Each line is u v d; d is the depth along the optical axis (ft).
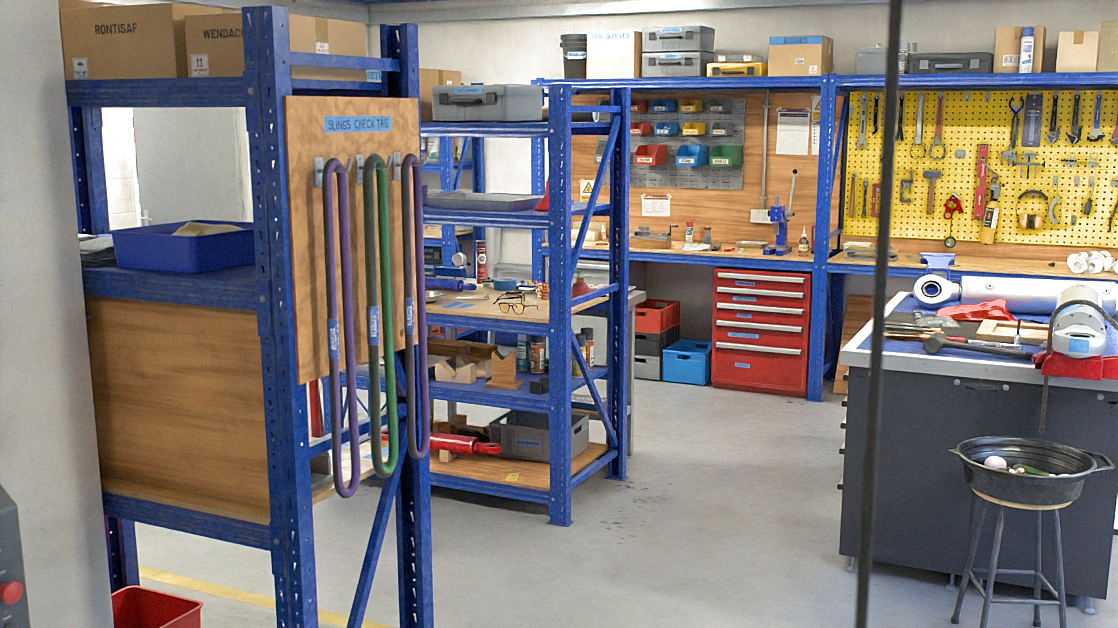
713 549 14.562
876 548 13.555
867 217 22.581
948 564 13.200
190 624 10.571
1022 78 19.315
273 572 7.997
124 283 8.149
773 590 13.310
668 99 24.009
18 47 7.537
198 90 7.503
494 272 26.522
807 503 16.271
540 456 16.531
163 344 8.315
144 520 8.516
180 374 8.293
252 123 7.336
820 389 21.931
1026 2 20.879
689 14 23.780
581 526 15.374
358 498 16.488
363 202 7.973
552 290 14.816
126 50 8.119
